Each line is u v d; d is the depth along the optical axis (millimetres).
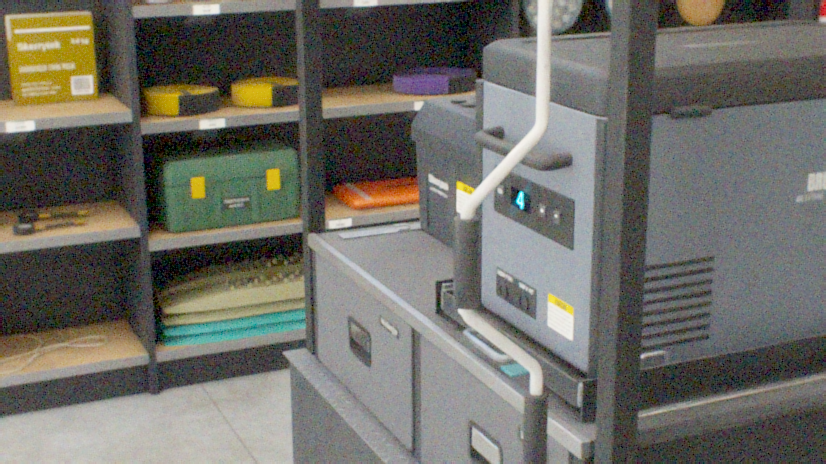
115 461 3436
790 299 1848
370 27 4222
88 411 3756
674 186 1708
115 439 3569
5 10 3730
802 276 1846
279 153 3890
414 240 2542
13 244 3575
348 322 2423
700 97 1688
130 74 3589
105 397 3837
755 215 1780
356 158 4323
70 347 3882
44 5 3772
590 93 1661
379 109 3937
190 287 4037
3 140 3823
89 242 4013
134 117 3626
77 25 3721
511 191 1894
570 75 1703
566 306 1787
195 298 3908
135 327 3981
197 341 3905
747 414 1748
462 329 2047
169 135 4032
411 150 4402
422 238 2555
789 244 1820
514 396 1800
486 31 4228
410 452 2237
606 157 1514
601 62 1739
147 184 4043
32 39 3674
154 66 3955
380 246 2503
